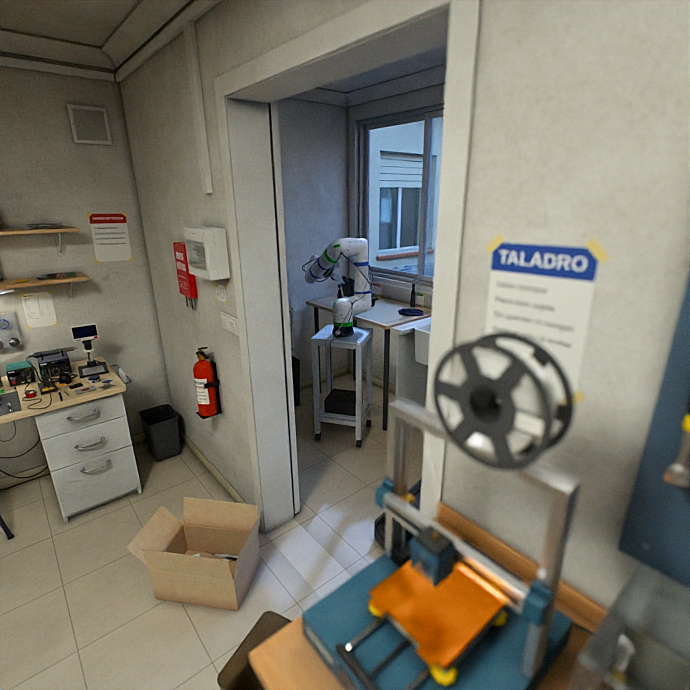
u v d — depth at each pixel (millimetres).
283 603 1912
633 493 758
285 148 3345
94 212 2633
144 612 1876
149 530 1991
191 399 2827
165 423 2887
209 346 2343
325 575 2052
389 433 881
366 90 3330
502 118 822
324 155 3589
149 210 2635
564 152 750
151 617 1853
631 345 736
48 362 2440
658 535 741
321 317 4006
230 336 2086
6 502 2563
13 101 2272
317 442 3164
